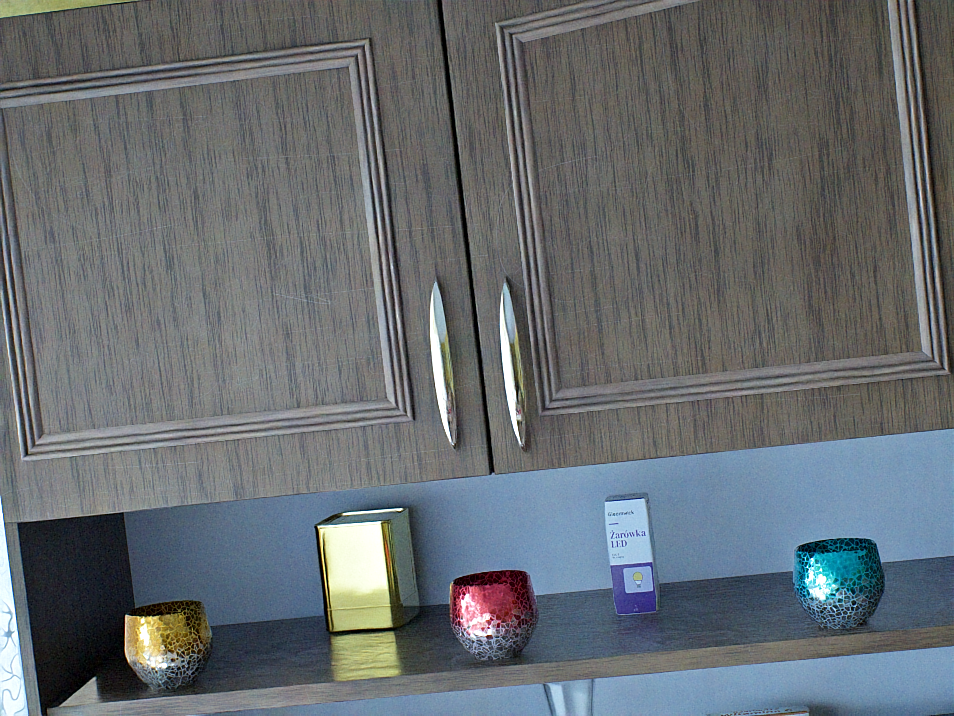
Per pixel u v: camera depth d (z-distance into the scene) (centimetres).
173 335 177.9
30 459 179.3
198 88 176.2
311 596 214.7
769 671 211.0
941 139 170.9
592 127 173.4
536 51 173.4
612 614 197.9
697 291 173.6
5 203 178.1
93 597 202.3
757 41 171.7
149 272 177.7
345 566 203.2
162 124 176.7
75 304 178.5
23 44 177.3
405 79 174.5
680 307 173.9
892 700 210.1
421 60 174.3
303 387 177.2
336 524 203.0
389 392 176.4
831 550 185.4
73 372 179.0
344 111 175.2
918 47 170.1
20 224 178.4
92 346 178.6
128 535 216.0
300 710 215.7
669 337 174.1
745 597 198.9
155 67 175.8
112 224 177.7
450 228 175.1
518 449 176.0
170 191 177.0
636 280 174.0
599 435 175.3
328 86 175.2
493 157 174.4
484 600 181.7
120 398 178.8
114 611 208.9
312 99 175.4
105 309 178.3
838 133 171.7
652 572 196.2
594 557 211.8
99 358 178.7
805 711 203.5
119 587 211.5
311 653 195.5
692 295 173.7
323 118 175.4
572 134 173.6
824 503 209.3
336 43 174.3
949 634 176.8
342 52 174.4
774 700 211.2
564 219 174.2
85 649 198.0
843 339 172.8
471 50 173.9
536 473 211.7
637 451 175.1
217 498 178.6
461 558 213.0
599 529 211.5
